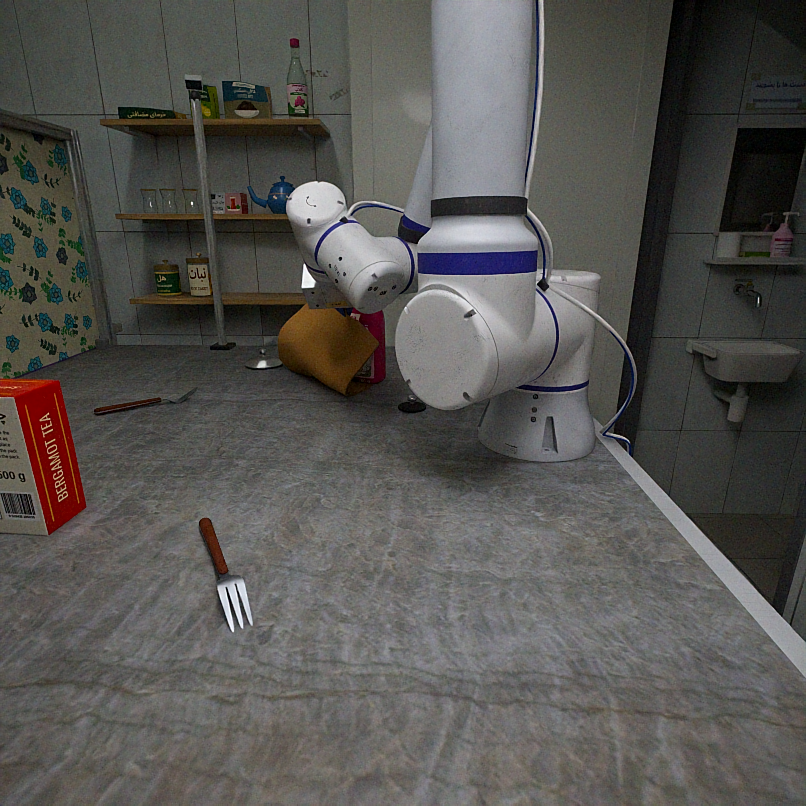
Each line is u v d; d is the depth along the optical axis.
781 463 2.277
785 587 1.095
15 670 0.435
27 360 1.310
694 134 1.874
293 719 0.392
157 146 1.918
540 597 0.522
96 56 1.830
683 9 1.630
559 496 0.719
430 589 0.533
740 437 2.242
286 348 1.276
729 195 1.921
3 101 1.880
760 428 2.226
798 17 1.757
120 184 1.962
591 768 0.357
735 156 1.879
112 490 0.733
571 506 0.693
